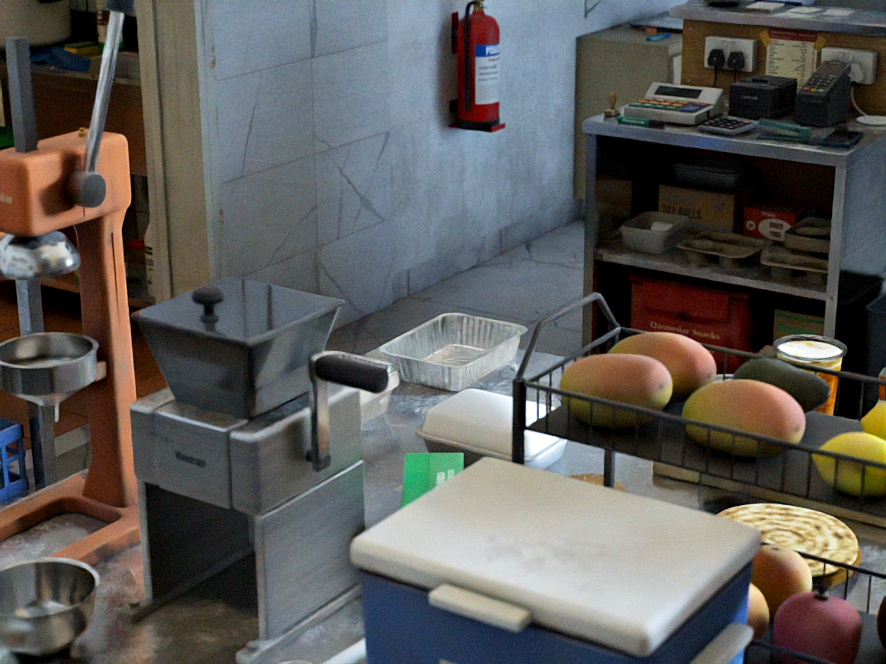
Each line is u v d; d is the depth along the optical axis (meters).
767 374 1.673
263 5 4.844
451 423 2.239
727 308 4.582
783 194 4.894
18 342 1.951
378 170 5.474
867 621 1.743
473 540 1.471
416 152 5.639
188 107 4.704
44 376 1.864
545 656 1.384
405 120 5.551
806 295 4.316
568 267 6.066
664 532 1.483
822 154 4.135
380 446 2.326
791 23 4.612
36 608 1.790
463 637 1.430
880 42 4.507
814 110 4.385
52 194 1.832
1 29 5.261
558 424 1.701
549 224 6.496
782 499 2.137
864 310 4.434
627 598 1.369
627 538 1.473
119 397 1.997
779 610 1.641
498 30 5.618
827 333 4.280
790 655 1.589
